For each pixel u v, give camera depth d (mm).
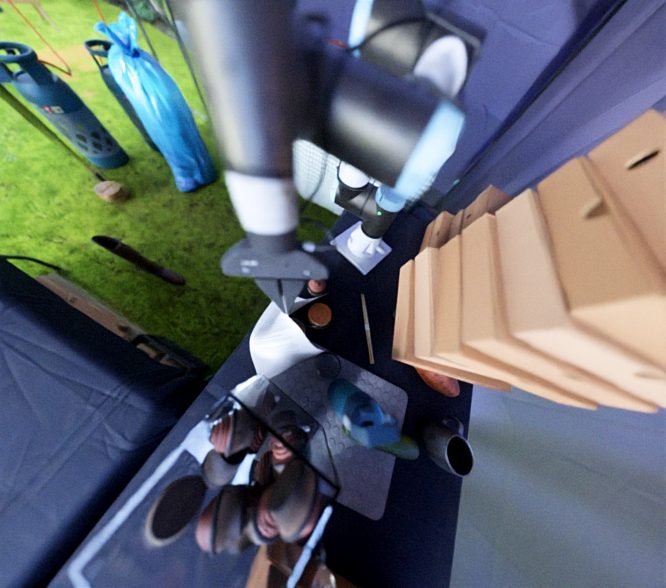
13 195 1100
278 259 186
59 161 1261
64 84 1018
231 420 232
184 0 65
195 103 1908
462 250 290
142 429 311
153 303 1046
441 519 347
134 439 303
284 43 80
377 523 325
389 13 175
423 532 333
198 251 1241
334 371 317
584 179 185
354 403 233
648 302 113
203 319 1063
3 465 258
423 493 359
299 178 1315
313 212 1594
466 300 236
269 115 92
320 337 446
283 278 222
